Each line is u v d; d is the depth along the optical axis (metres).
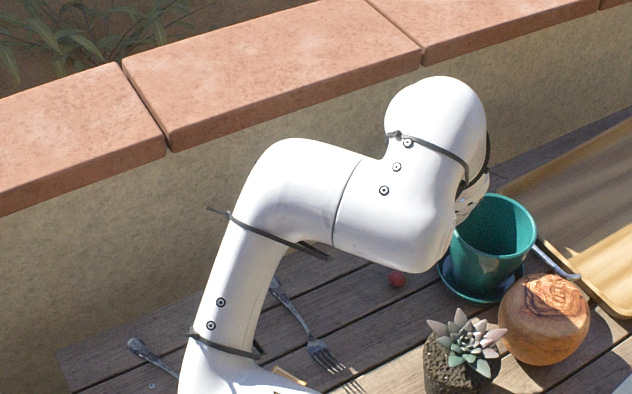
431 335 0.909
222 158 1.023
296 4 2.958
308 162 0.599
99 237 0.994
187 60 1.034
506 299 0.947
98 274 1.039
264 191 0.601
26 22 2.832
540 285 0.952
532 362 0.938
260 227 0.604
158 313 1.010
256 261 0.611
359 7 1.147
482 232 1.071
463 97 0.593
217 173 1.037
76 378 0.931
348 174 0.590
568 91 1.397
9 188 0.849
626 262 1.097
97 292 1.063
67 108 0.953
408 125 0.590
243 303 0.614
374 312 1.036
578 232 1.138
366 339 0.995
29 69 2.611
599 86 1.451
